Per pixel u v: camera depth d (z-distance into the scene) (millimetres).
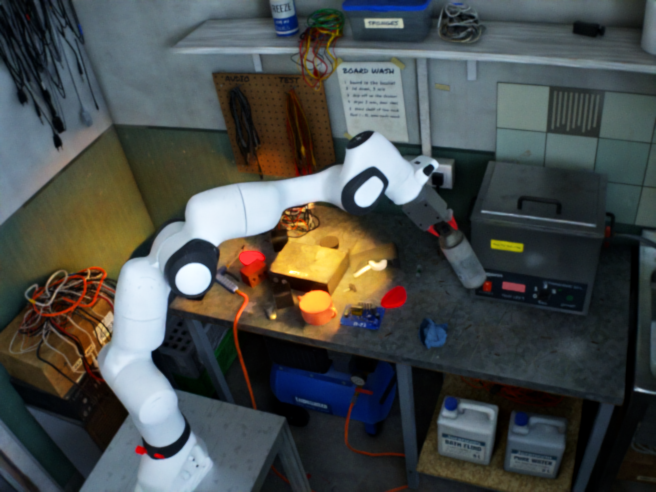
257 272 1939
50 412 2033
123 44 2060
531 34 1453
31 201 2026
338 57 1803
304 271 1879
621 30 1419
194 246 1177
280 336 1814
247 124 2029
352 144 1302
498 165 1712
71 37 2068
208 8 1844
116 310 1239
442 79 1728
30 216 2033
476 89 1710
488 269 1668
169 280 1169
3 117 1860
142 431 1402
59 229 2170
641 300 1657
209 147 2245
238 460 1542
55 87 2043
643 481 1896
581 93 1594
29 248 2049
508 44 1423
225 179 2327
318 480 2325
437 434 2217
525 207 1556
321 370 2254
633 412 1535
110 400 2055
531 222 1525
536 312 1712
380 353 1691
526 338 1648
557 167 1773
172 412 1300
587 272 1549
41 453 2213
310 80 1874
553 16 1488
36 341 1887
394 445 2396
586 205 1529
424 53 1458
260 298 1915
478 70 1668
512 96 1678
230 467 1530
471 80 1697
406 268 1925
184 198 2489
